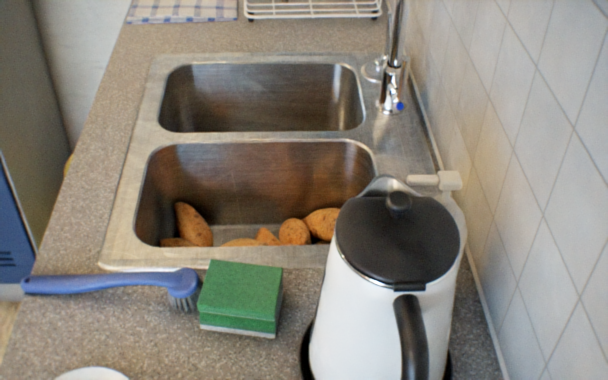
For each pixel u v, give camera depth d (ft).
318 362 2.036
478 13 2.515
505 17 2.215
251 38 4.063
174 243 3.180
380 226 1.763
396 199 1.757
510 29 2.171
